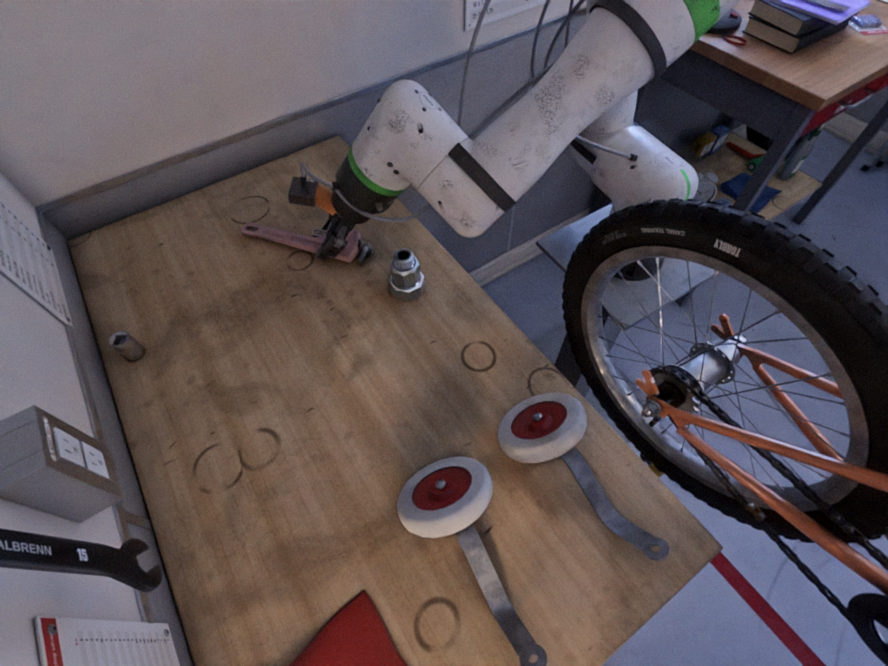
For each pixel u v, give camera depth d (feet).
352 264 2.855
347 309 2.663
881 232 6.958
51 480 1.376
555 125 1.985
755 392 5.538
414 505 1.861
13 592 1.183
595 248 1.938
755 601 4.348
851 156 6.104
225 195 3.233
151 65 2.686
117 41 2.527
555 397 2.153
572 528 1.990
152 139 2.953
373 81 3.542
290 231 3.024
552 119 1.975
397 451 2.193
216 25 2.732
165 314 2.666
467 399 2.336
